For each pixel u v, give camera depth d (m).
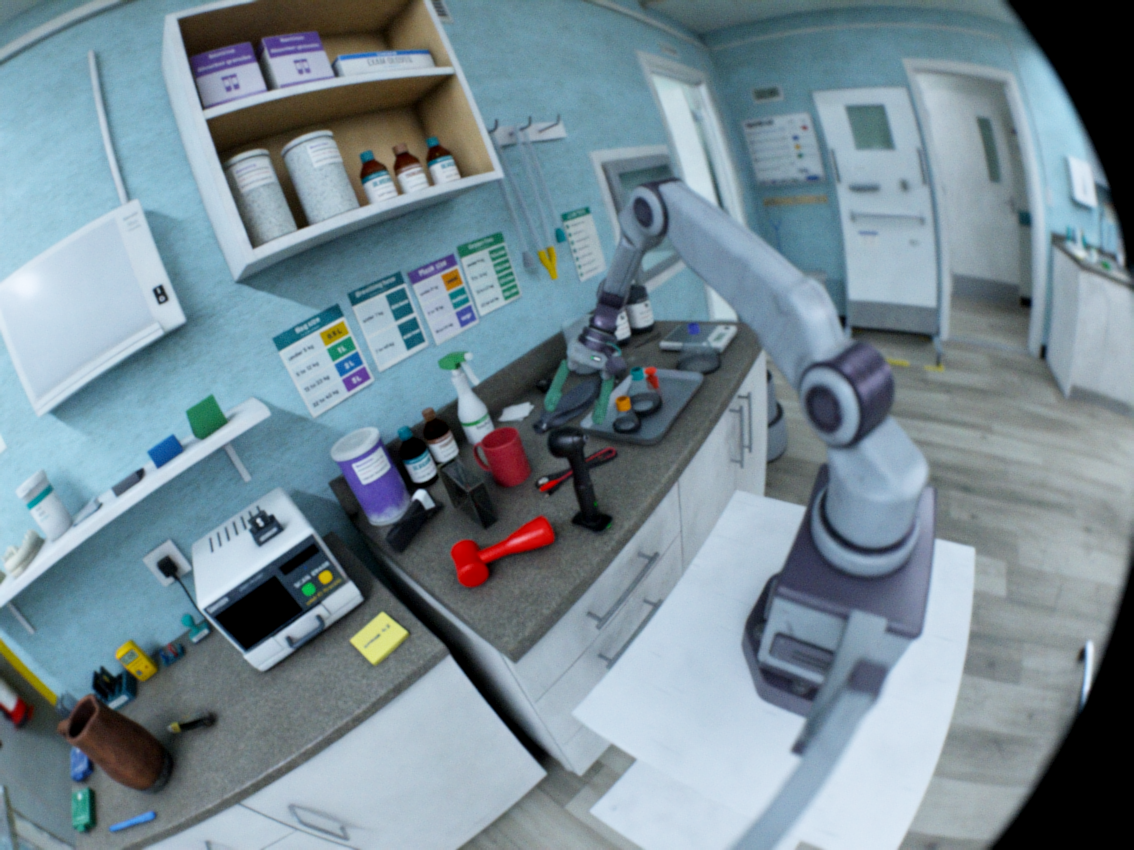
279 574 0.600
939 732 0.147
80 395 0.592
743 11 1.486
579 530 0.683
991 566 0.603
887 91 1.084
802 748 0.165
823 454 1.615
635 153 1.485
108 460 0.641
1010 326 1.277
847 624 0.223
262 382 0.828
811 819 0.183
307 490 0.919
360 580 0.770
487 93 1.039
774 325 0.315
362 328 0.942
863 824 0.131
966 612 0.232
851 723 0.114
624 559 0.712
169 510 0.730
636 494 0.705
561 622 0.625
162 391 0.701
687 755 0.337
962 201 1.493
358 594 0.693
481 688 1.046
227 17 0.474
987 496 0.803
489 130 0.974
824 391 0.265
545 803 0.881
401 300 0.990
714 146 2.203
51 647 0.535
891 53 0.951
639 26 1.494
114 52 0.444
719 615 0.487
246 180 0.604
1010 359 1.120
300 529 0.637
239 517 0.751
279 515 0.703
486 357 1.174
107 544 0.644
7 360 0.474
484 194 1.091
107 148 0.513
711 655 0.441
